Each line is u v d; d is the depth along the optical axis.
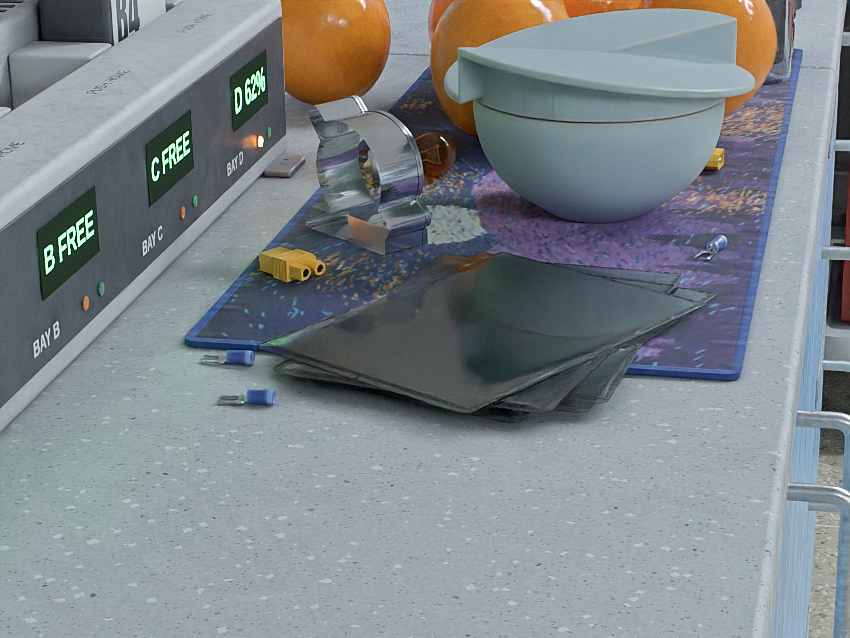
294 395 0.812
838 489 1.047
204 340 0.861
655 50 1.006
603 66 0.961
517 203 1.035
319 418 0.790
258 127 1.078
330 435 0.775
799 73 1.294
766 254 0.965
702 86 0.949
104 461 0.756
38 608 0.651
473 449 0.761
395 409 0.797
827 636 2.473
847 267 2.868
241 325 0.877
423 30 1.426
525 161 0.969
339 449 0.762
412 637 0.630
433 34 1.132
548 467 0.745
